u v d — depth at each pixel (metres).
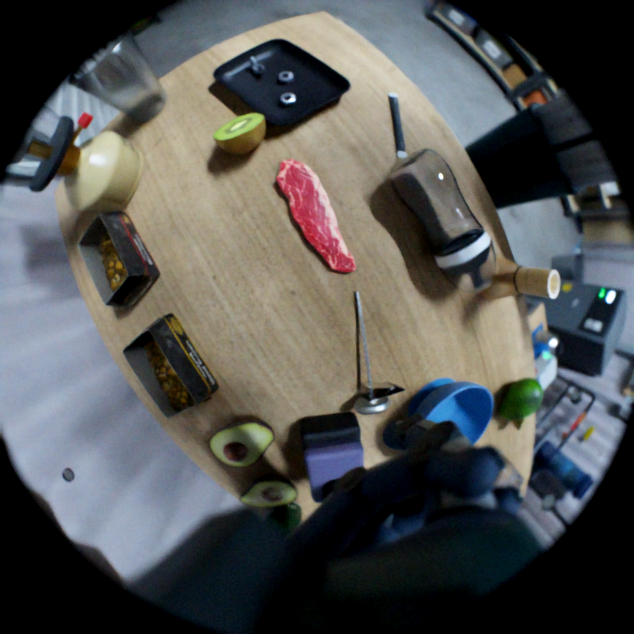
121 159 0.170
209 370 0.264
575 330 0.652
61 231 0.221
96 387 0.221
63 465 0.111
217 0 0.629
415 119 0.221
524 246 1.151
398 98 0.214
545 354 0.672
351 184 0.237
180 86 0.196
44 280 0.184
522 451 0.338
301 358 0.268
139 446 0.228
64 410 0.152
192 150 0.220
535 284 0.171
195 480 0.292
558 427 0.561
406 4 0.689
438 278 0.258
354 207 0.242
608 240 0.829
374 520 0.058
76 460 0.133
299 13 0.767
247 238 0.243
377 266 0.254
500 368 0.287
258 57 0.189
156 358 0.249
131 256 0.203
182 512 0.222
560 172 0.237
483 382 0.289
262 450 0.254
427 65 0.897
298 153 0.228
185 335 0.252
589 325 0.572
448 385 0.241
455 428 0.063
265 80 0.202
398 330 0.267
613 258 0.750
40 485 0.065
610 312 0.477
